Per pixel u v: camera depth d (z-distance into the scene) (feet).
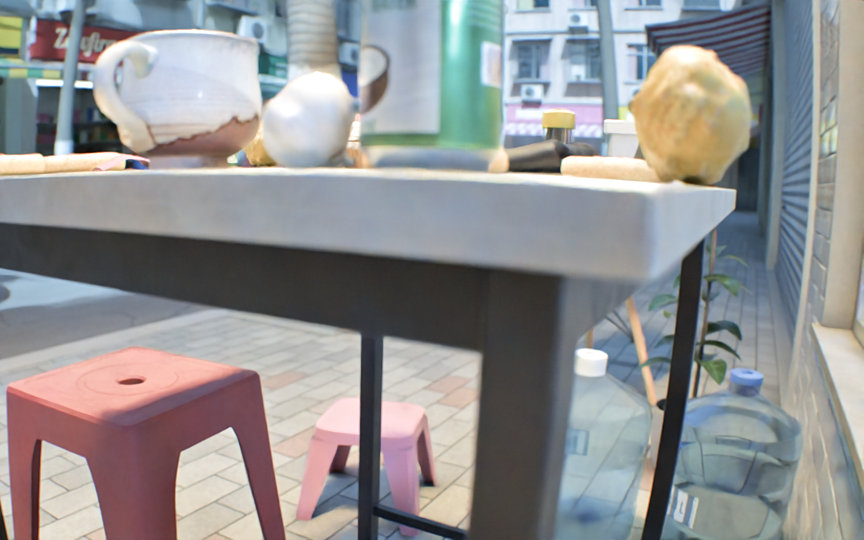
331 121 1.019
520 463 0.778
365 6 0.929
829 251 3.985
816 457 3.363
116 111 1.116
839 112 3.772
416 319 0.842
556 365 0.739
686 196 0.736
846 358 3.254
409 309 0.846
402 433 4.475
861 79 3.644
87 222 0.973
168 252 1.072
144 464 2.490
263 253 0.961
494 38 0.906
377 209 0.695
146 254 1.104
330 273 0.902
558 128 2.387
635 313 6.930
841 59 3.692
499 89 0.936
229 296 1.011
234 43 1.210
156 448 2.550
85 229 1.194
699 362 4.837
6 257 1.389
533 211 0.605
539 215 0.603
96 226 0.962
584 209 0.579
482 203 0.631
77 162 1.761
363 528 3.900
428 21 0.867
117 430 2.439
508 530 0.800
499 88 0.936
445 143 0.901
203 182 0.824
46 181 1.025
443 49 0.874
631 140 2.387
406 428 4.564
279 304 0.959
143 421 2.500
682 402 2.800
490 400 0.787
